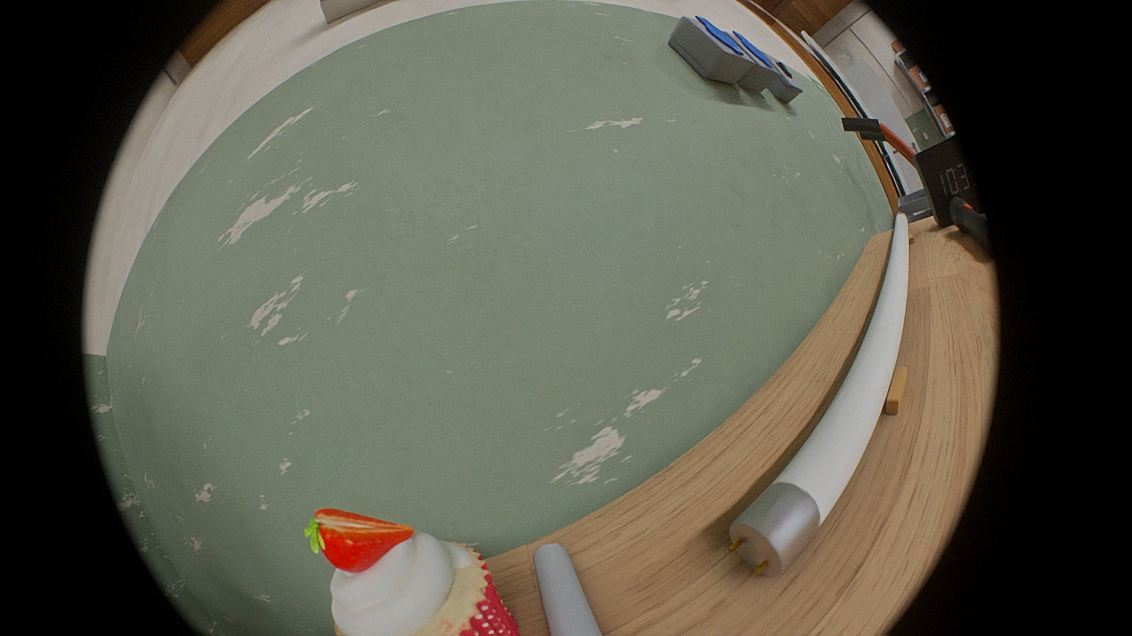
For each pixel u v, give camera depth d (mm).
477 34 159
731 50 150
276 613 85
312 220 132
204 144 101
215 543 81
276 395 121
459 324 143
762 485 82
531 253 151
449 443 137
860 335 108
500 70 158
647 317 159
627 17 194
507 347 146
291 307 127
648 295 160
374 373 134
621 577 78
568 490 145
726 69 176
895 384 52
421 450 135
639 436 153
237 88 108
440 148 147
